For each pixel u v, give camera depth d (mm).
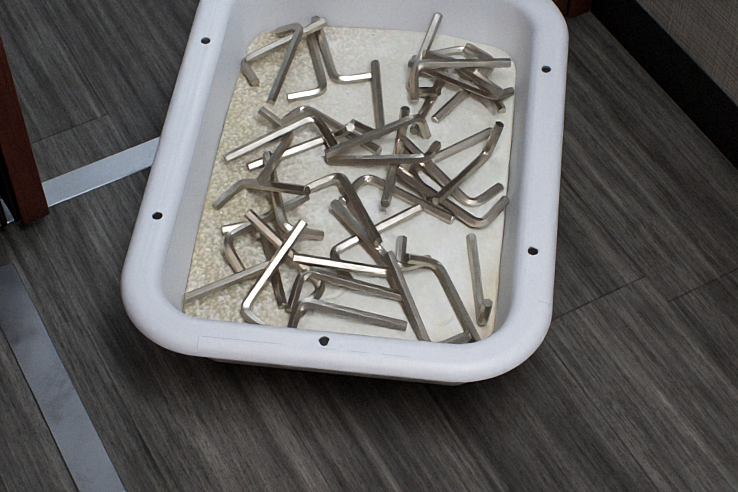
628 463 1561
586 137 1849
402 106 1689
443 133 1726
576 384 1623
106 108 1886
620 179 1805
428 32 1801
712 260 1727
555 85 1703
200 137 1679
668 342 1656
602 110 1877
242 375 1633
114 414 1603
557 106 1685
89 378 1632
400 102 1759
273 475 1555
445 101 1760
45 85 1912
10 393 1621
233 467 1562
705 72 1797
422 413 1601
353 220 1619
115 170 1819
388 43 1824
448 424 1592
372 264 1609
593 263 1726
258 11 1844
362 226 1616
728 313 1680
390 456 1568
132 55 1945
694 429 1586
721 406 1604
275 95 1757
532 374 1631
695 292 1699
